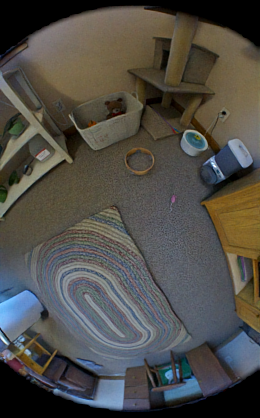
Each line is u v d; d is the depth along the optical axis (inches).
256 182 10.18
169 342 21.08
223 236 22.44
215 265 26.03
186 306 24.20
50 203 28.37
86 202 28.44
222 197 18.59
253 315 10.66
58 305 23.19
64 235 26.43
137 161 30.09
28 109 8.92
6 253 25.30
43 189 28.99
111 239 26.77
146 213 28.12
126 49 9.36
